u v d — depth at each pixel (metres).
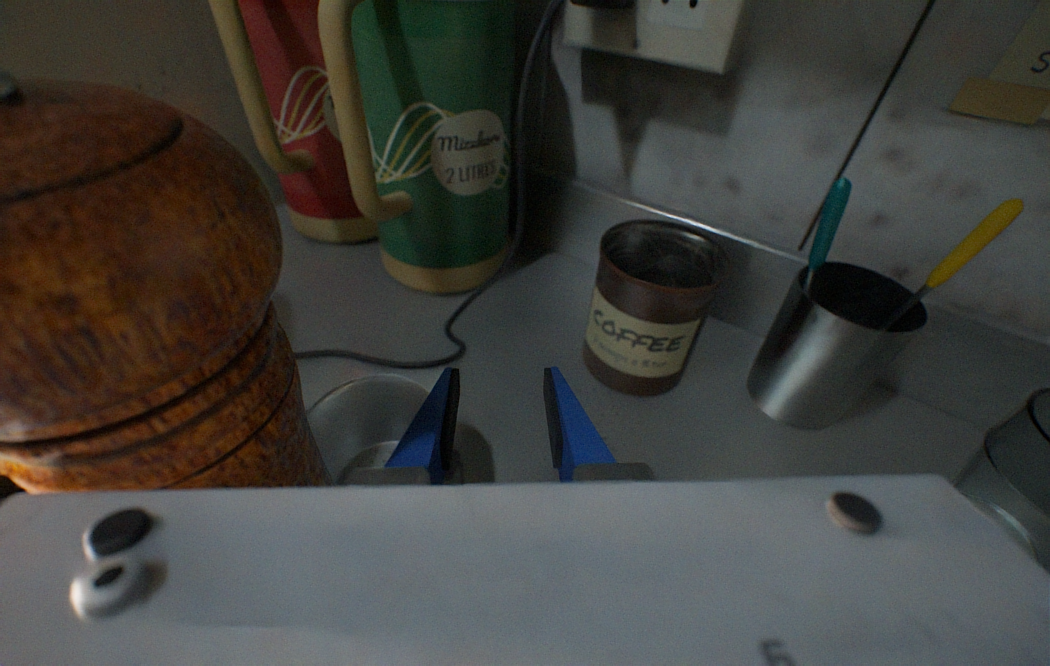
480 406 0.327
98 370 0.055
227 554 0.055
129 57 0.413
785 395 0.314
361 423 0.273
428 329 0.384
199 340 0.063
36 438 0.063
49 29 0.367
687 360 0.332
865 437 0.325
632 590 0.052
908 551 0.057
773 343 0.314
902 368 0.349
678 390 0.348
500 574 0.053
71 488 0.071
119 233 0.053
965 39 0.254
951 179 0.288
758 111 0.329
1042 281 0.288
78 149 0.053
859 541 0.058
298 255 0.456
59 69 0.380
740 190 0.364
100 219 0.052
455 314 0.363
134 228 0.054
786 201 0.349
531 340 0.381
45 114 0.055
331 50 0.250
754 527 0.060
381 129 0.331
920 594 0.052
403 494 0.063
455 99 0.313
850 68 0.289
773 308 0.383
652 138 0.383
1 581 0.051
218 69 0.472
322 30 0.245
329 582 0.052
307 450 0.111
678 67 0.344
